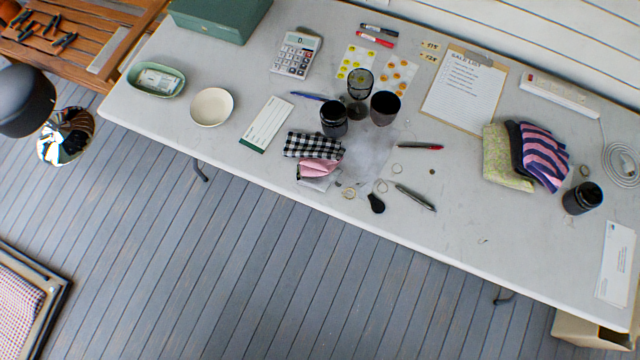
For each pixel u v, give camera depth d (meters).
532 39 1.127
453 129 1.101
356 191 1.038
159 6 1.450
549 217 0.997
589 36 1.006
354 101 1.143
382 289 1.651
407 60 1.193
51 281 1.680
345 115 1.016
